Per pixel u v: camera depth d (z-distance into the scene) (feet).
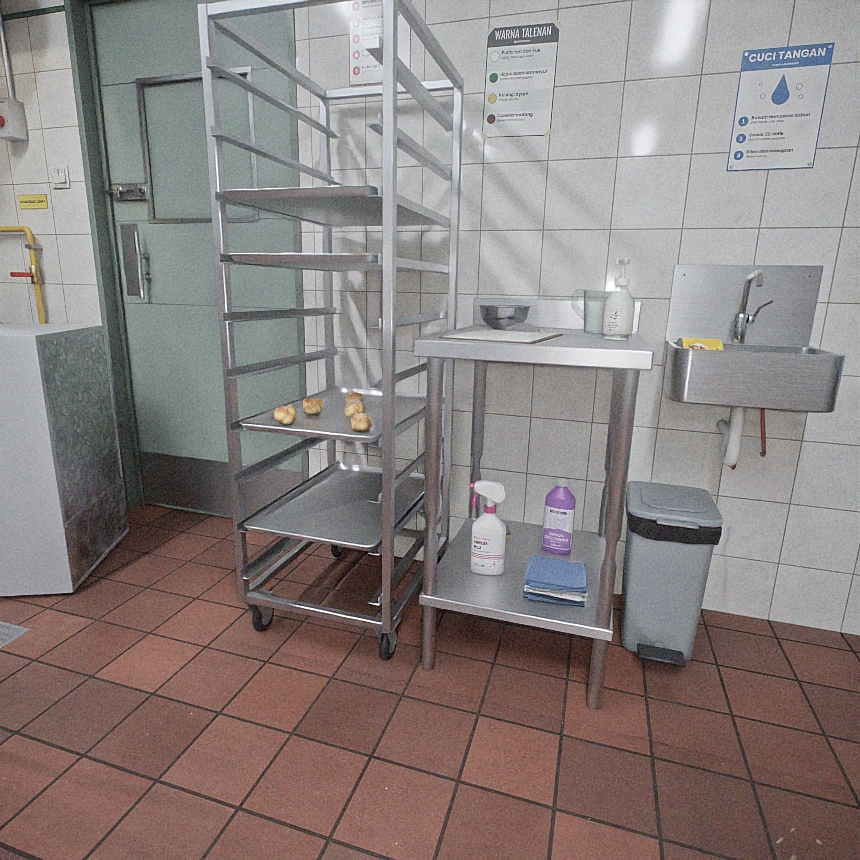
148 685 4.678
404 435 6.614
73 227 7.393
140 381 7.949
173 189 7.157
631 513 4.940
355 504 5.578
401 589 6.259
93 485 6.447
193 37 6.560
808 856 3.370
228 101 6.665
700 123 5.033
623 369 3.878
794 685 4.852
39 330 5.828
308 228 6.396
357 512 5.380
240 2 3.933
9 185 7.559
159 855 3.291
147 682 4.713
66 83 6.933
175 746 4.068
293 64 6.013
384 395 4.274
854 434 5.214
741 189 5.051
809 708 4.585
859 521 5.364
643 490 5.327
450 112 5.653
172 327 7.574
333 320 6.343
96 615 5.643
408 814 3.582
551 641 5.388
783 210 4.991
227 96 6.655
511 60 5.379
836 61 4.650
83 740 4.103
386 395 4.269
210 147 4.250
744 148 4.965
